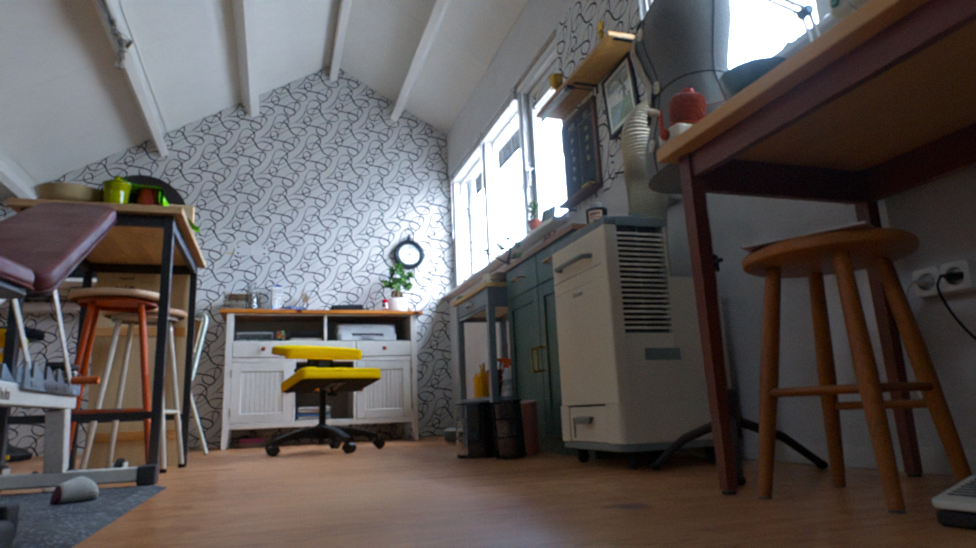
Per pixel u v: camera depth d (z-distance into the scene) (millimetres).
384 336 4814
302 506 1332
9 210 4612
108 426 2804
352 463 2532
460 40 4572
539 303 2701
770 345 1214
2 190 4509
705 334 1315
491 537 919
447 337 5403
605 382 1876
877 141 1369
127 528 1138
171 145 5056
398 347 4802
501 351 3651
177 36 4042
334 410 4955
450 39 4613
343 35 4935
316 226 5268
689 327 1927
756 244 1190
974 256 1364
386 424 5093
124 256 2741
